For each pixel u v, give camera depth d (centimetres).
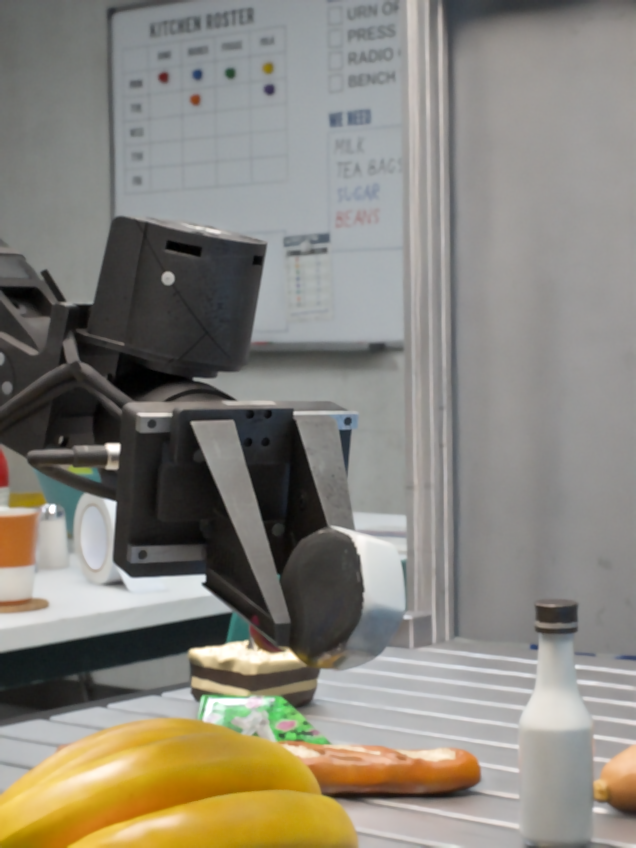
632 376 158.2
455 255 169.5
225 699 124.8
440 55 166.2
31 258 539.9
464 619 169.8
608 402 159.1
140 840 79.4
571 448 161.1
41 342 92.1
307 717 136.5
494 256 165.8
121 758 82.9
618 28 157.1
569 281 160.9
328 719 135.4
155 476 82.0
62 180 530.8
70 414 92.7
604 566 160.0
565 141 161.0
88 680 530.1
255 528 78.1
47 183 534.6
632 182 157.2
